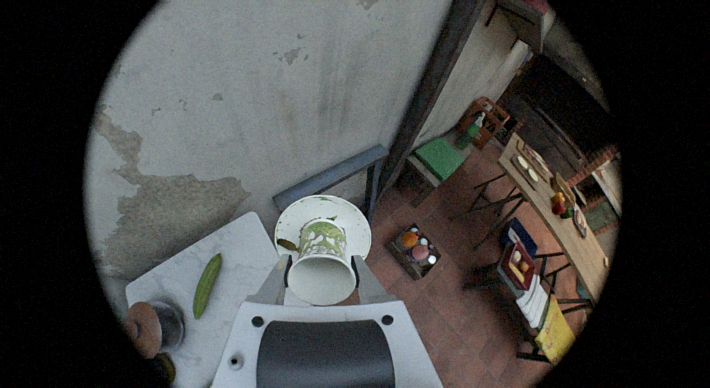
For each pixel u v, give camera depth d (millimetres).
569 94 1458
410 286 1132
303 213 190
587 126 1390
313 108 409
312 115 425
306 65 303
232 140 323
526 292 736
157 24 93
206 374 217
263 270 402
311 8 209
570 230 704
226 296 343
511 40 756
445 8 334
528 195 769
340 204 191
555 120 1783
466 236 1412
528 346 853
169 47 125
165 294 289
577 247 637
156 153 209
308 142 495
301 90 346
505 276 791
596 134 1295
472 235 1427
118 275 247
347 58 344
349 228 202
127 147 158
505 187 1883
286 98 338
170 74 151
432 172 1097
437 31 405
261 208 579
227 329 299
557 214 717
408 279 1158
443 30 412
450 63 453
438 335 946
